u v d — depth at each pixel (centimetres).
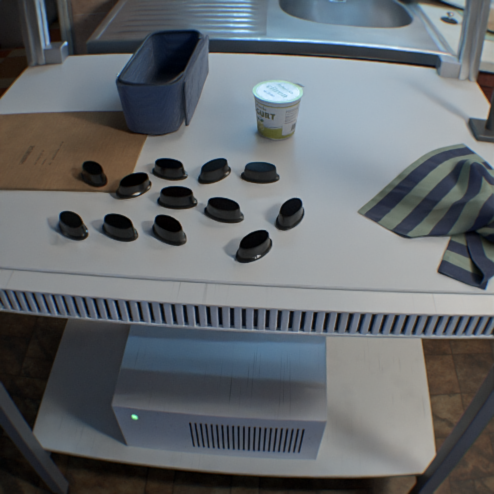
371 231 65.8
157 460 107.2
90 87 93.9
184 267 61.2
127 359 105.3
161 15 124.6
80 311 60.5
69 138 80.4
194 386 101.1
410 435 110.9
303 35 113.6
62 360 125.3
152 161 76.3
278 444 103.1
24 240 64.3
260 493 124.1
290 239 64.6
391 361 125.9
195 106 83.3
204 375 103.0
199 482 126.2
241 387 101.1
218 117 85.1
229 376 102.9
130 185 68.9
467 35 92.0
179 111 78.6
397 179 73.4
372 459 107.1
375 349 128.6
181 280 60.1
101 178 70.9
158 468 128.8
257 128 81.4
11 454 128.4
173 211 68.3
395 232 65.7
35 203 69.6
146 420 100.2
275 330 60.2
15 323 161.9
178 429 101.6
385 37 115.0
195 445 106.0
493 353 153.7
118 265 61.4
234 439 102.7
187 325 60.7
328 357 127.2
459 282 59.5
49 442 108.7
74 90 93.3
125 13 126.5
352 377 122.9
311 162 76.2
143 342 108.5
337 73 97.7
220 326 60.6
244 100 89.2
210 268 61.1
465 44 93.4
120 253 62.8
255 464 107.0
